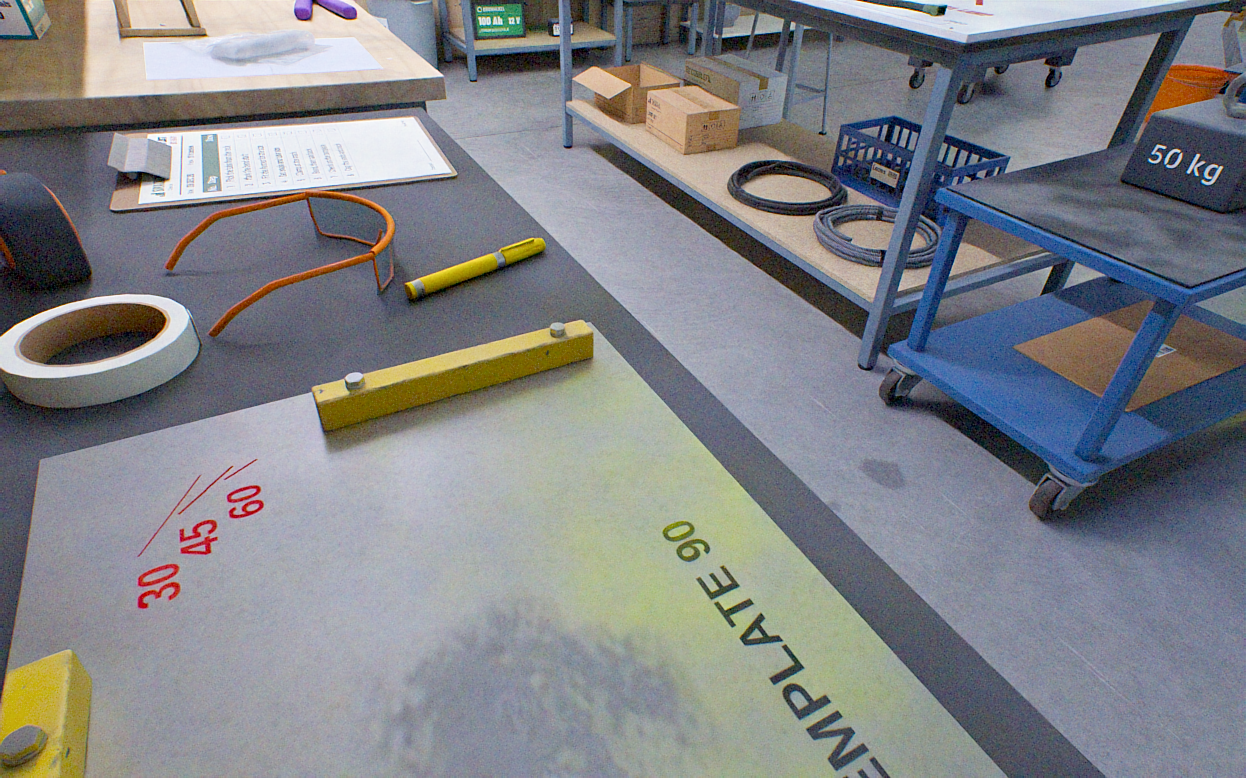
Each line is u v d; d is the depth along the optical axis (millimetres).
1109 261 1392
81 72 1001
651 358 547
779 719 320
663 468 444
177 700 322
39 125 917
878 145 2489
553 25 4630
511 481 431
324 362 529
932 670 347
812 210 2450
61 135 869
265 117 1026
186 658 337
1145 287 1351
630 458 450
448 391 489
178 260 644
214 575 373
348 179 799
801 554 393
